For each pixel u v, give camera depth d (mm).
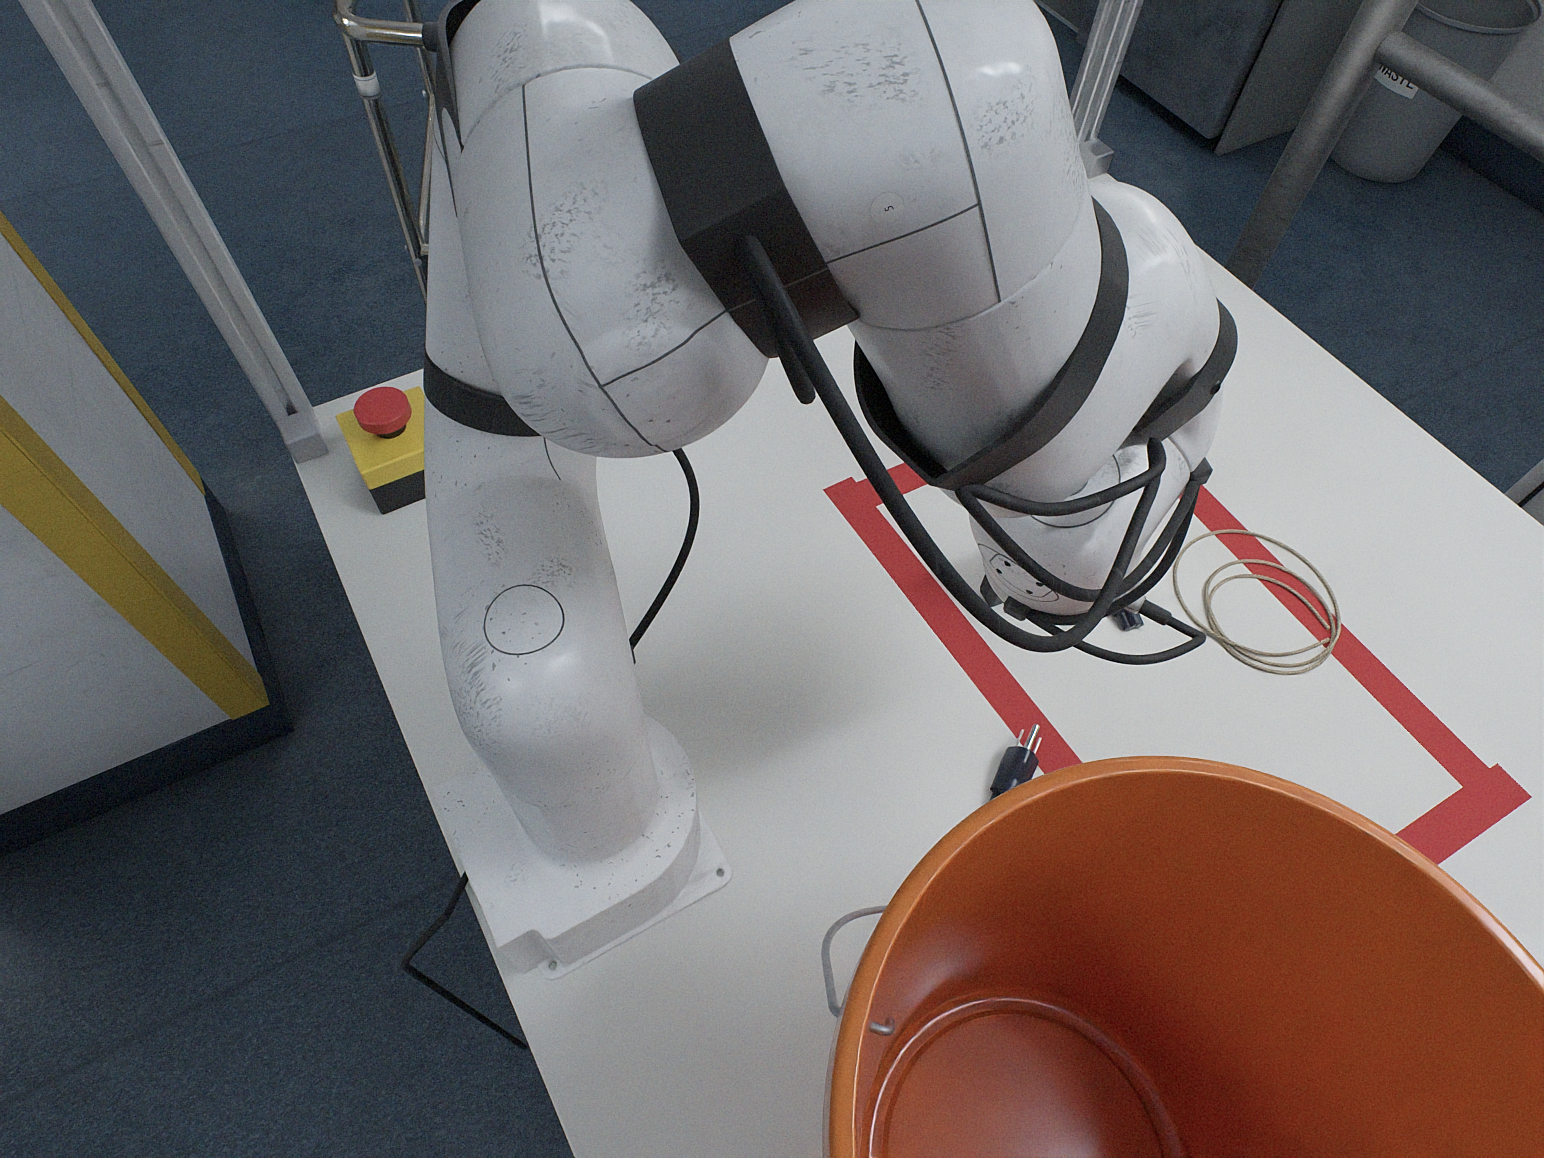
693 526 502
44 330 1181
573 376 230
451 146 273
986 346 263
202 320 2013
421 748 646
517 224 227
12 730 1215
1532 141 902
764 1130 529
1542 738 682
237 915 1355
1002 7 211
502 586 388
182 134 2371
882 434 319
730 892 601
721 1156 522
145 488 1303
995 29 208
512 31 265
